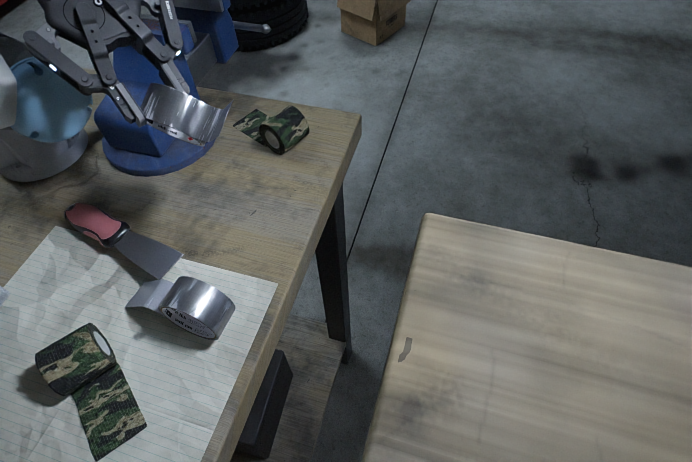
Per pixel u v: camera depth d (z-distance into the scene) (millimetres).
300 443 1057
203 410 423
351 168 1844
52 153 604
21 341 473
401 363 100
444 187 1763
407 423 92
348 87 2171
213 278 510
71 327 480
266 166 616
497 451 89
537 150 1865
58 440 412
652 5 2514
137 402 430
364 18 2303
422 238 120
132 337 471
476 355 100
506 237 119
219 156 631
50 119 471
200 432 412
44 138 474
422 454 89
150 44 402
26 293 508
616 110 1996
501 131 1943
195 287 426
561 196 1712
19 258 538
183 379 442
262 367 469
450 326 105
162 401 430
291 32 2415
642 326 103
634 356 99
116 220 536
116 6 384
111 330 476
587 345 101
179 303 417
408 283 113
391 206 1715
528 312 106
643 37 2329
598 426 91
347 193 1763
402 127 1983
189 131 416
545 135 1917
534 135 1920
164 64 407
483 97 2086
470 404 94
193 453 401
